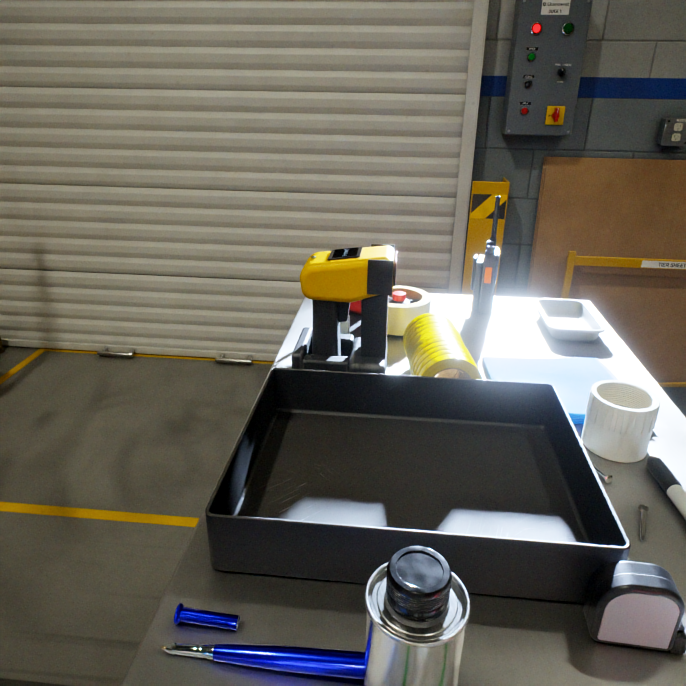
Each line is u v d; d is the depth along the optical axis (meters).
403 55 2.267
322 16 2.241
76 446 2.159
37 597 1.533
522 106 2.240
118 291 2.775
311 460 0.613
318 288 0.692
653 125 2.320
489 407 0.675
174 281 2.720
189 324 2.809
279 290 2.685
